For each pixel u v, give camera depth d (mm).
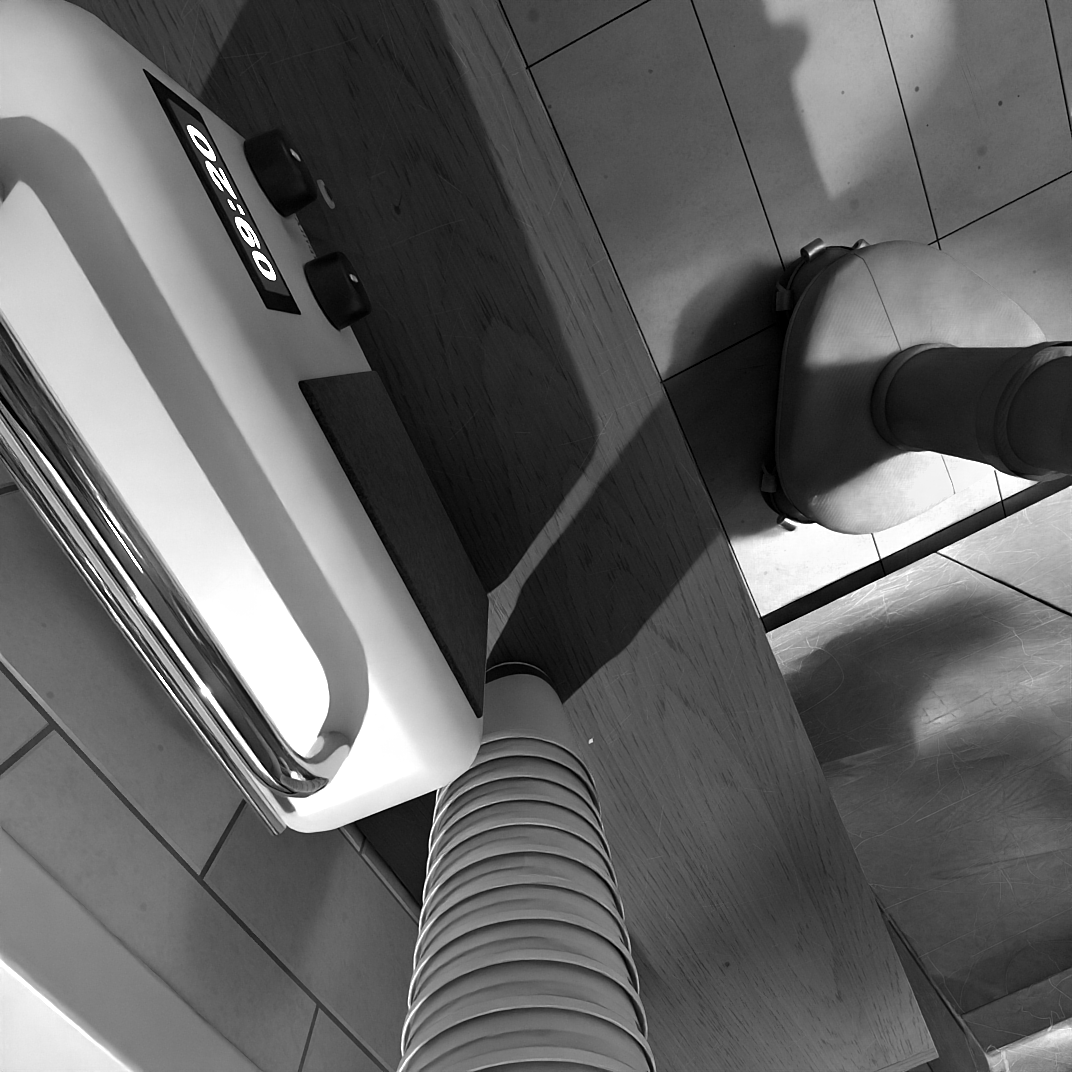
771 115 1068
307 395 179
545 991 164
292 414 171
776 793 410
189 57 261
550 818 229
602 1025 160
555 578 349
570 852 213
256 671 186
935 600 1115
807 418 980
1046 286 1192
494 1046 150
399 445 262
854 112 1074
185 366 157
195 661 146
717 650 371
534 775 248
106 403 158
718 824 415
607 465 330
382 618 187
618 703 378
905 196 1124
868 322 937
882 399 948
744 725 390
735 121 1067
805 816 418
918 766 836
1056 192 1138
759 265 1145
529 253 295
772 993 475
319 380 192
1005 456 741
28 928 194
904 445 973
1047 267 1181
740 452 1257
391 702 193
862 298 925
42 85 137
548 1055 146
